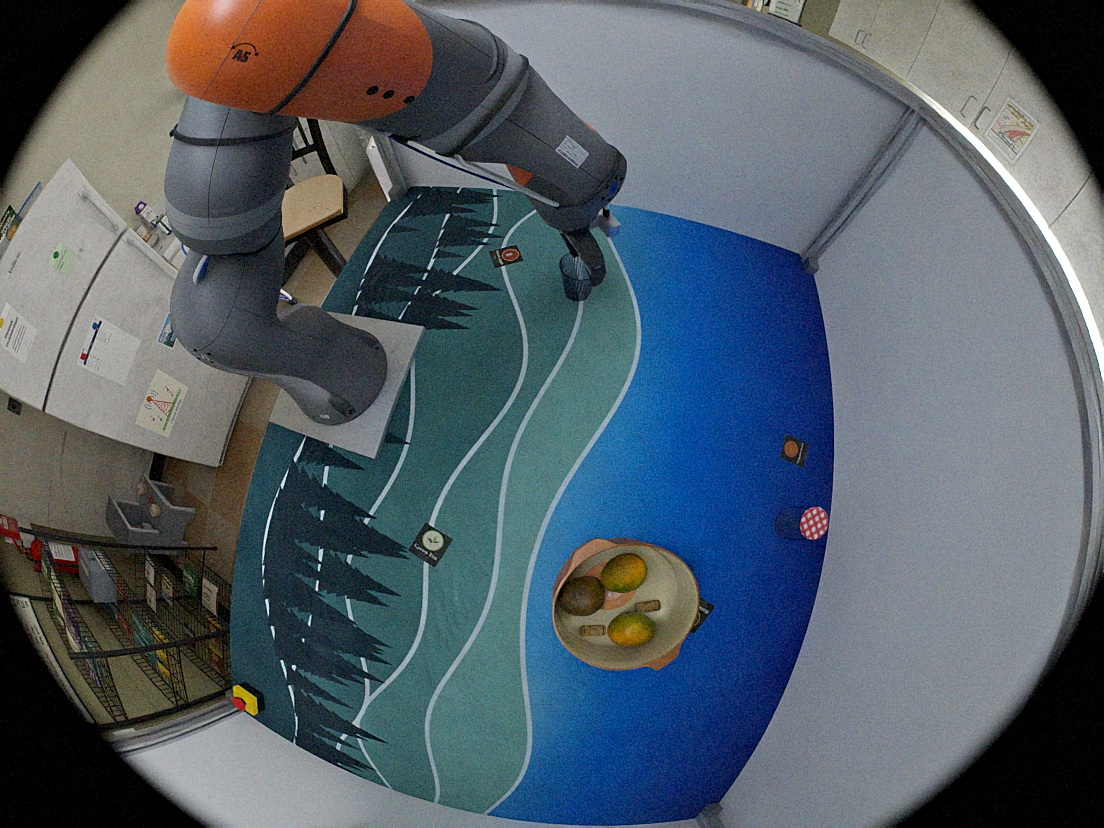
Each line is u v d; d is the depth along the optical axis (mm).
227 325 316
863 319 606
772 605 530
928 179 336
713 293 794
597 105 612
